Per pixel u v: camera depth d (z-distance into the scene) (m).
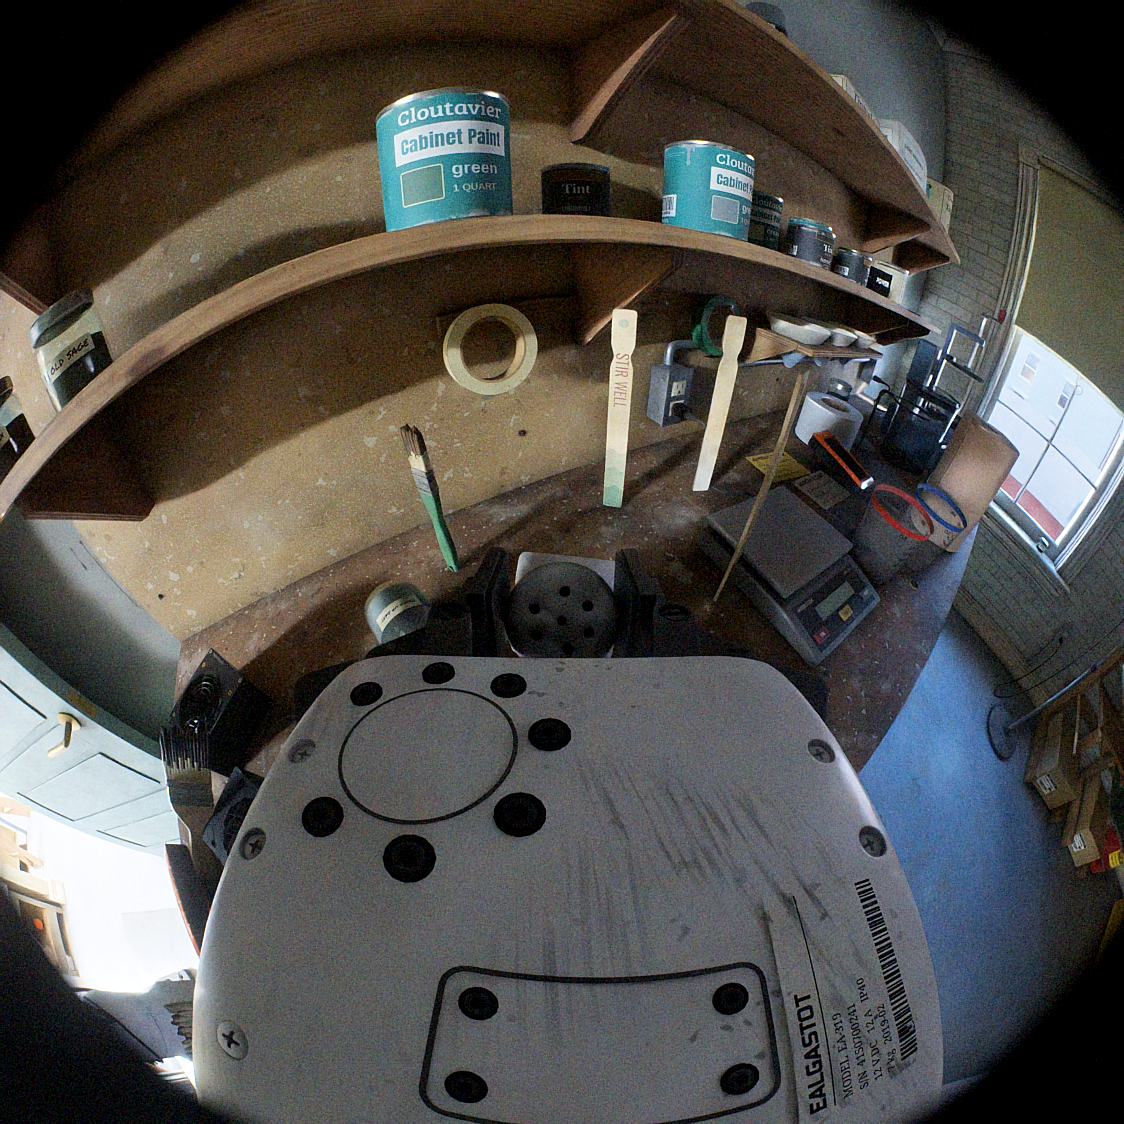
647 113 0.242
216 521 0.344
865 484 0.602
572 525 0.552
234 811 0.210
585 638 0.123
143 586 0.298
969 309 0.795
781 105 0.186
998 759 0.833
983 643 1.273
